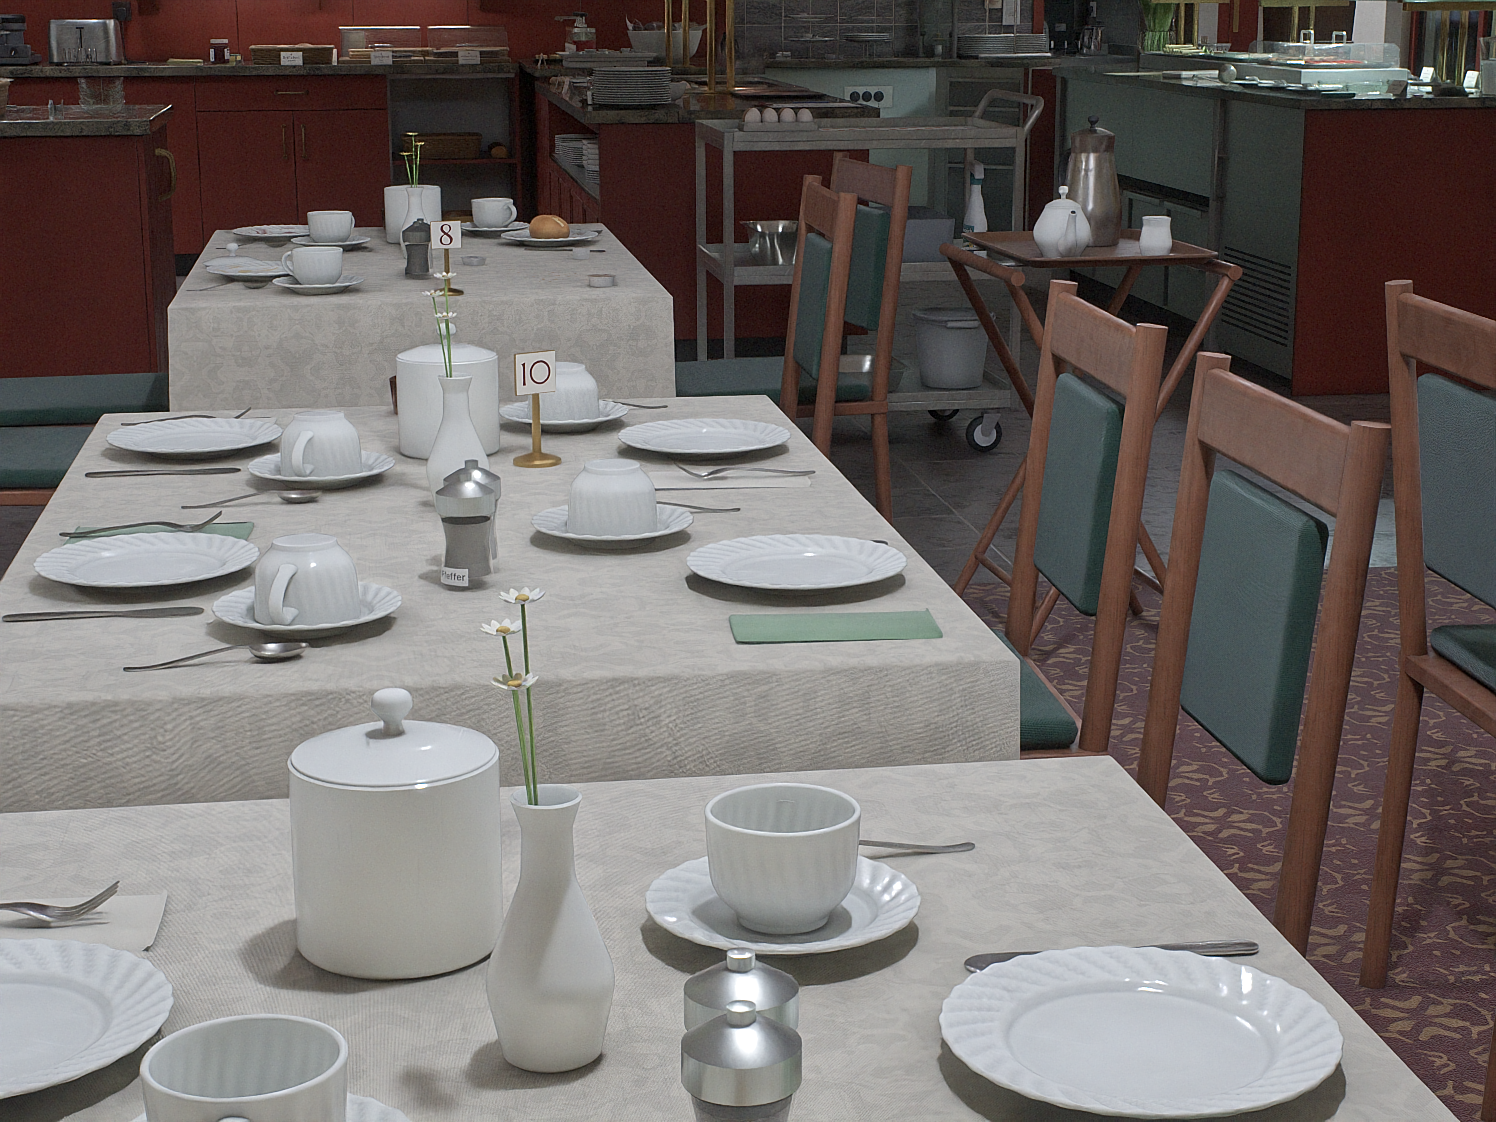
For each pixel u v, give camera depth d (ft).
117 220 20.924
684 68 32.419
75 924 4.314
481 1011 3.964
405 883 4.033
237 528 7.414
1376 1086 3.688
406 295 12.954
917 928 4.305
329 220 14.993
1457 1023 9.757
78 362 21.153
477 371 8.459
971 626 6.309
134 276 21.056
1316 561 6.758
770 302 25.642
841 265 13.458
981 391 21.270
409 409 8.488
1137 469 8.334
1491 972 10.256
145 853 4.686
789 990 3.369
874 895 4.341
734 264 21.549
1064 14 45.092
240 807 4.945
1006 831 4.793
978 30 37.184
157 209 21.858
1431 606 16.216
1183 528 7.716
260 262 13.947
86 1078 3.727
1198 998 3.926
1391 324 9.451
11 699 5.693
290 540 6.263
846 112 25.231
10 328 20.997
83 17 35.131
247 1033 3.400
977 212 21.578
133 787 5.762
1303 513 6.834
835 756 6.023
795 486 8.047
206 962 4.165
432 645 6.144
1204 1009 3.898
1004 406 21.337
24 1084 3.559
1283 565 6.843
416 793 4.003
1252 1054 3.741
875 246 15.754
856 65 35.139
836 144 20.567
